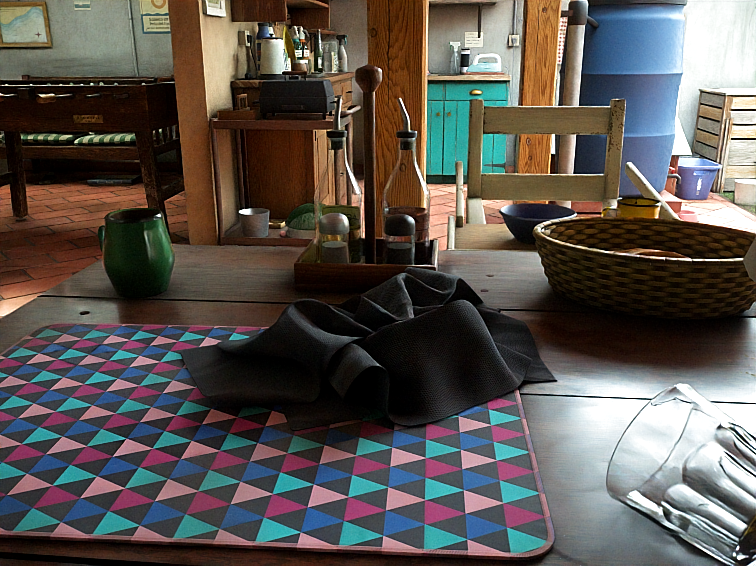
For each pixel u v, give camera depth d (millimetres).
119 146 5799
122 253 812
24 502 457
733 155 5320
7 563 407
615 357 674
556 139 3625
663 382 623
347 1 5940
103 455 509
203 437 532
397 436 532
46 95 3450
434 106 5632
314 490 467
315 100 3473
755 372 641
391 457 504
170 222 4614
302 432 538
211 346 692
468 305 620
